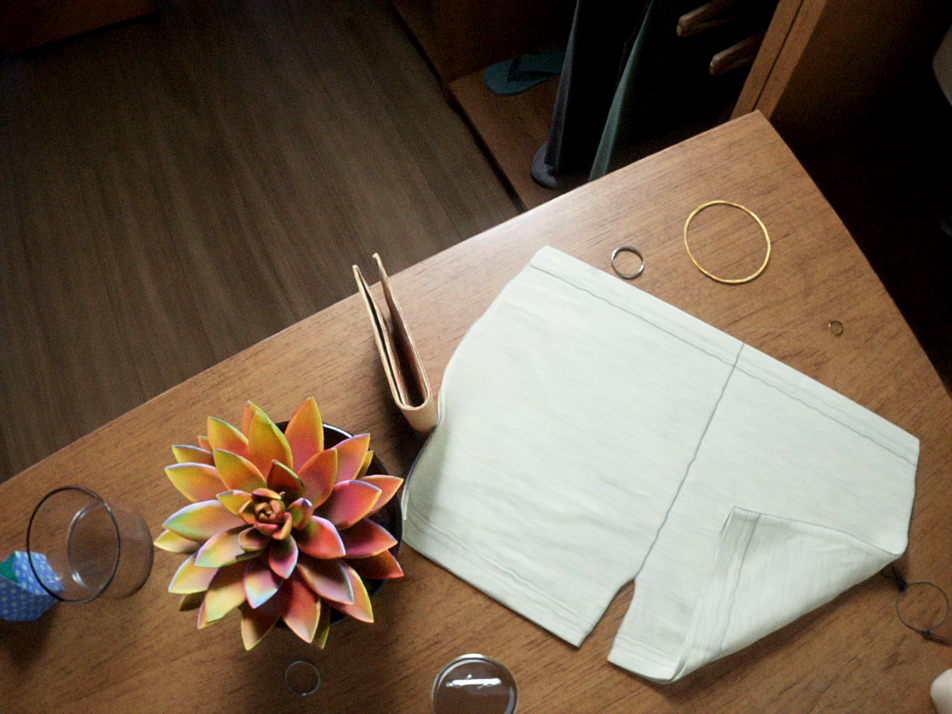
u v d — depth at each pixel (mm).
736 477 493
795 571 461
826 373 516
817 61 515
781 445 498
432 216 1563
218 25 1758
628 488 493
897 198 705
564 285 537
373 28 1727
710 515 486
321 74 1688
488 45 1493
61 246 1579
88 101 1707
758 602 454
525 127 1510
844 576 458
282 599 357
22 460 1428
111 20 1698
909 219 698
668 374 515
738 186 563
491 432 507
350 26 1732
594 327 527
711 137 577
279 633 474
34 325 1521
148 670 465
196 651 470
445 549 485
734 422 504
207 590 347
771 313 531
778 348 523
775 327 528
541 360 521
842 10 453
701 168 568
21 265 1570
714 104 1017
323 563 363
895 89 652
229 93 1684
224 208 1587
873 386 512
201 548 348
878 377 514
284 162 1616
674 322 527
